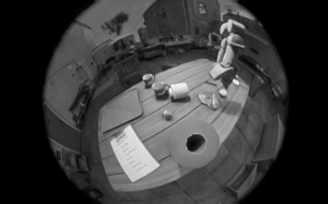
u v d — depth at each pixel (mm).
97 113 1588
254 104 902
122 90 1570
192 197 298
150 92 550
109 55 4594
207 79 552
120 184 154
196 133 153
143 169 235
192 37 3432
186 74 631
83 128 1288
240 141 647
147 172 224
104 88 1297
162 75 675
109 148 308
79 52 1342
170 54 3386
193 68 690
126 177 197
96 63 4090
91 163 604
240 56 2855
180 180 565
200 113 381
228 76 239
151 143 324
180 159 122
